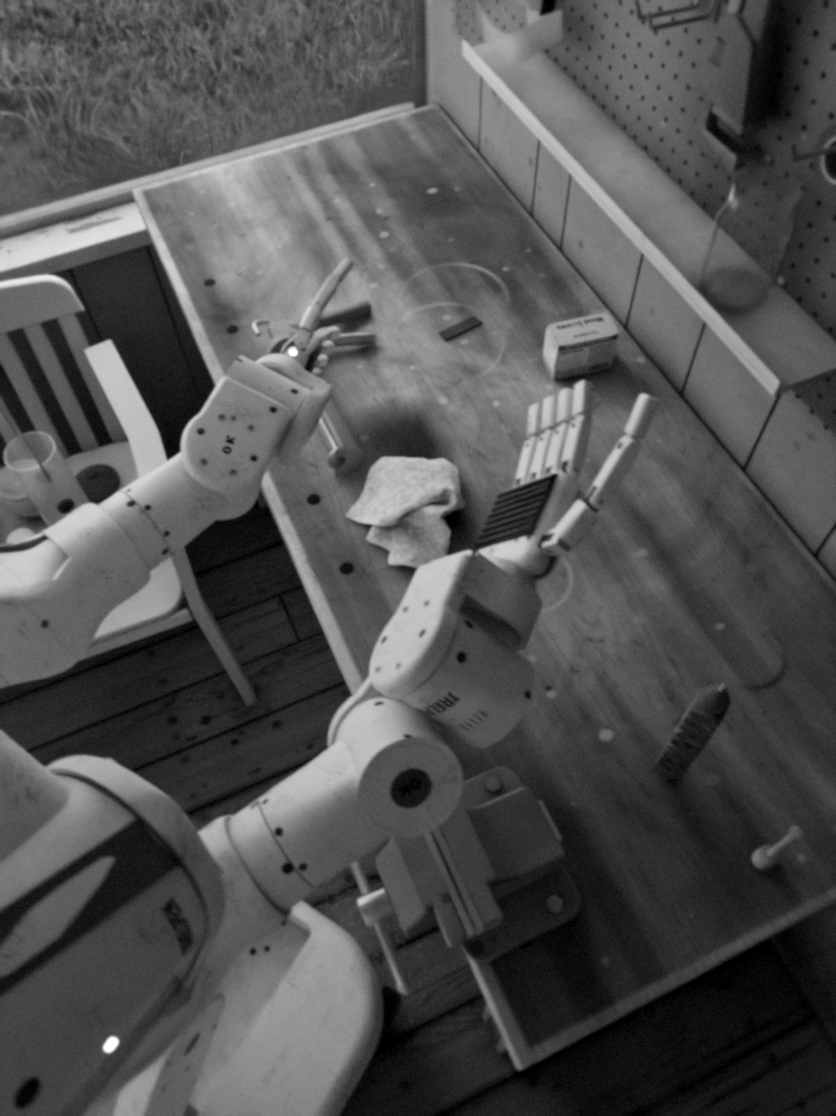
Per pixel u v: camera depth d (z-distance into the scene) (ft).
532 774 3.169
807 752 3.182
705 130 3.009
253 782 6.132
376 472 3.837
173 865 1.166
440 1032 5.271
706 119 2.987
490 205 4.922
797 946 5.139
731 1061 5.145
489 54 4.023
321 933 4.430
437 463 3.792
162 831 1.178
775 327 3.028
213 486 2.608
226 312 4.518
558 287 4.547
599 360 4.149
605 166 3.545
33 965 1.028
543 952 2.849
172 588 5.368
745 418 3.745
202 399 6.758
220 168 5.188
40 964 1.032
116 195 5.471
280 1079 4.094
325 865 1.971
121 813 1.177
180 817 1.200
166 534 2.601
